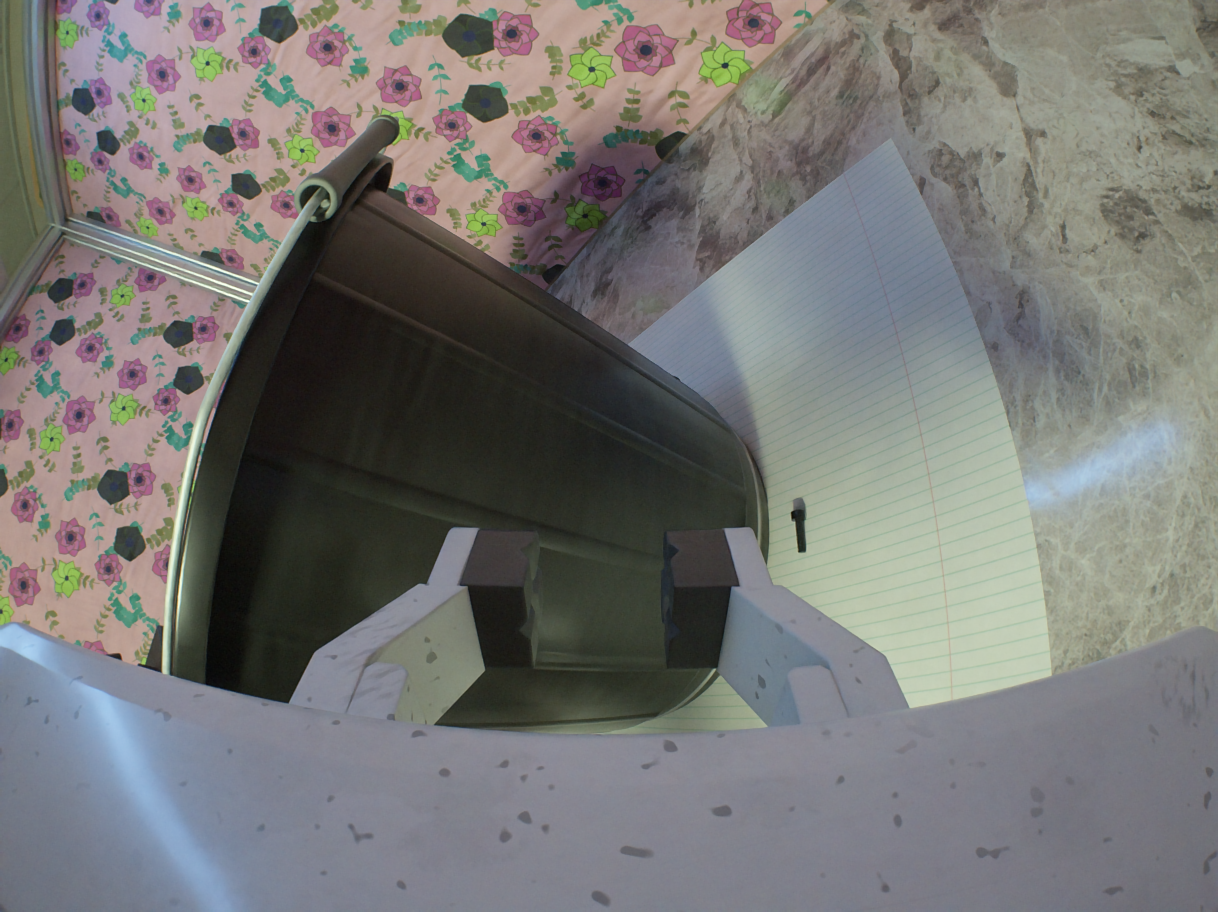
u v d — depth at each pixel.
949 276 0.244
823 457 0.290
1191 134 0.117
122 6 0.310
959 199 0.245
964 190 0.243
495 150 0.603
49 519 0.512
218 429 0.124
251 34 0.413
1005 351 0.208
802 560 0.281
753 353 0.368
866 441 0.268
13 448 0.491
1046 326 0.191
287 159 0.591
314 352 0.157
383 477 0.169
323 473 0.156
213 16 0.376
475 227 0.719
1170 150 0.130
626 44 0.471
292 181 0.627
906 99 0.292
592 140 0.587
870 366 0.278
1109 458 0.155
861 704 0.055
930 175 0.266
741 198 0.439
